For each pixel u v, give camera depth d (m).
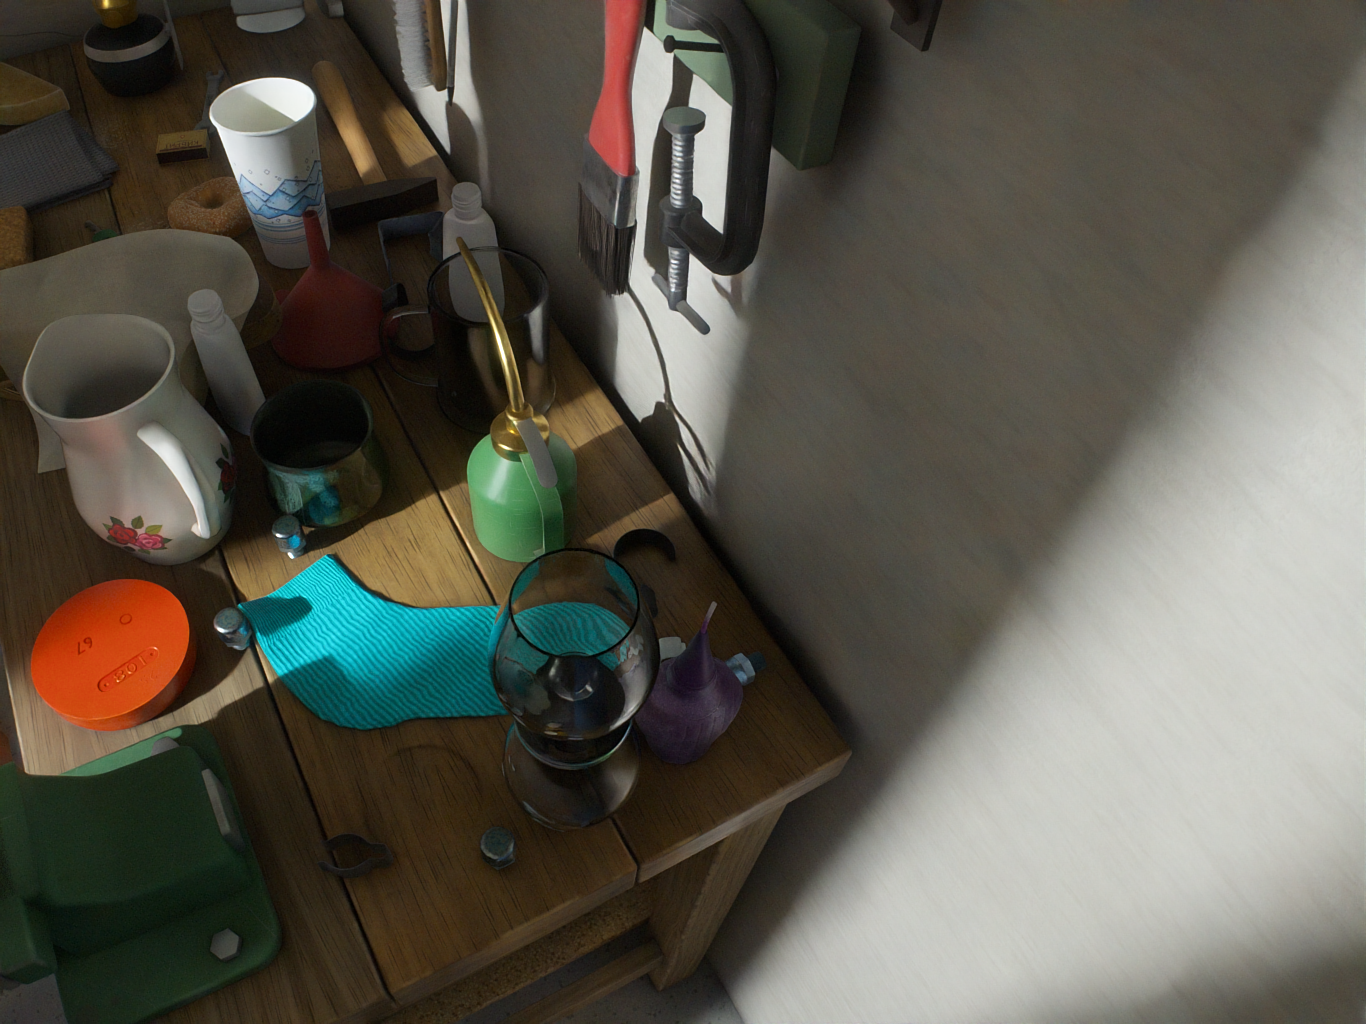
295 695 0.648
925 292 0.454
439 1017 1.098
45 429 0.762
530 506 0.678
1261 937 0.399
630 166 0.566
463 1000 1.112
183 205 0.912
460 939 0.569
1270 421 0.317
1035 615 0.467
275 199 0.836
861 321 0.507
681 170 0.511
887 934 0.765
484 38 0.835
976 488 0.473
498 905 0.583
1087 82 0.332
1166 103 0.308
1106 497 0.399
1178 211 0.320
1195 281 0.324
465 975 1.116
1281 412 0.312
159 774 0.540
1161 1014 0.481
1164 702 0.409
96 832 0.507
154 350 0.636
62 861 0.479
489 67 0.850
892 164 0.441
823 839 0.813
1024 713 0.502
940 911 0.668
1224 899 0.413
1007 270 0.402
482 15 0.820
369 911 0.574
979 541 0.486
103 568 0.698
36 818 0.480
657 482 0.789
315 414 0.741
